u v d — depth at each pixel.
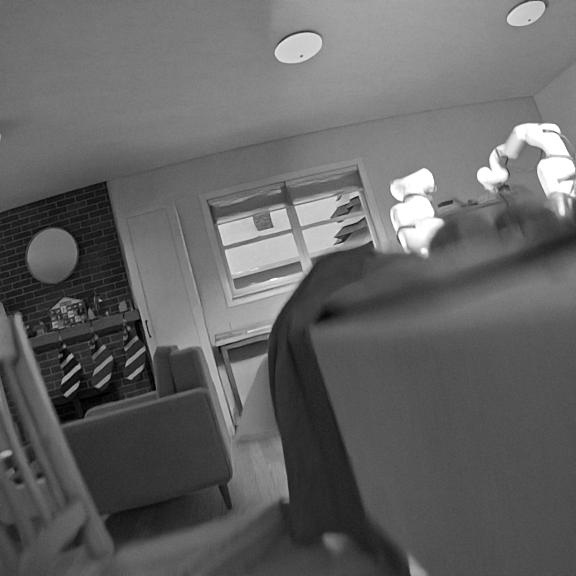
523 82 4.852
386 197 4.911
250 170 4.750
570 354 0.124
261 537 0.670
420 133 5.058
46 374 3.981
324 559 0.590
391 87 4.269
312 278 0.781
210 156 4.712
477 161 5.118
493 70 4.367
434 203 4.979
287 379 0.656
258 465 2.826
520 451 0.160
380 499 0.390
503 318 0.154
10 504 0.548
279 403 0.663
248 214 4.737
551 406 0.137
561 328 0.125
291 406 0.653
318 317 0.614
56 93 2.832
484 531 0.201
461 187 5.049
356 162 4.906
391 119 5.030
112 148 3.899
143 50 2.717
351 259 0.768
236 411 4.459
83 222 4.455
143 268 3.957
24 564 0.481
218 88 3.471
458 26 3.375
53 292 4.343
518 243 0.291
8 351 0.742
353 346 0.356
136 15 2.374
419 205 1.713
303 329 0.534
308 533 0.628
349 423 0.440
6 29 2.083
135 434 2.103
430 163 5.030
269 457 2.946
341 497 0.576
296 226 4.817
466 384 0.191
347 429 0.455
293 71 3.528
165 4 2.362
